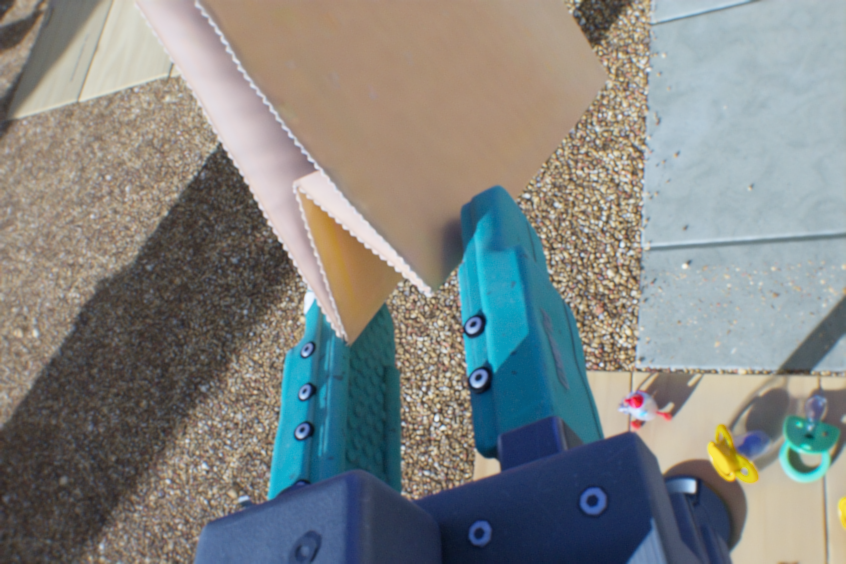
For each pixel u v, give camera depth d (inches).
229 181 95.03
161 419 85.20
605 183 65.54
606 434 27.60
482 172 7.90
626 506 3.65
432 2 9.34
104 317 98.33
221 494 75.89
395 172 6.76
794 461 24.04
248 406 78.78
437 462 64.15
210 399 82.02
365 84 7.10
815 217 54.82
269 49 6.26
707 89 63.38
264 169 6.70
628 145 65.83
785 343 52.80
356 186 6.24
